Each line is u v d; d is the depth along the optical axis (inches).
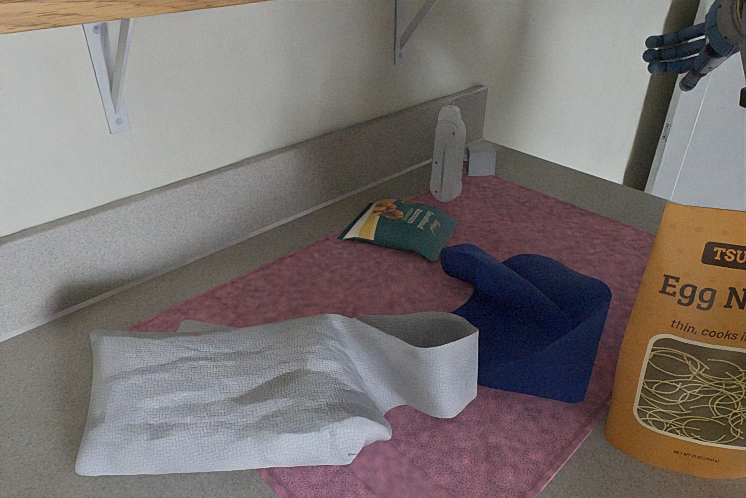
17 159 21.18
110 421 17.20
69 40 20.85
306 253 27.91
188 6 17.93
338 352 19.31
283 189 30.01
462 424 18.91
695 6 63.55
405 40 32.34
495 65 40.63
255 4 25.54
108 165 23.69
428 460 17.69
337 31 29.41
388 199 30.58
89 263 23.97
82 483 17.09
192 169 26.58
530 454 17.91
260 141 28.70
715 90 56.89
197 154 26.45
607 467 17.71
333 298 24.80
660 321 15.56
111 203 24.20
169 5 17.51
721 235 14.32
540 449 18.07
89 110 22.30
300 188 30.85
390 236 27.65
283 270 26.62
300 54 28.34
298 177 30.43
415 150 36.68
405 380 18.46
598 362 21.49
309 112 30.21
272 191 29.53
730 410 15.78
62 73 21.12
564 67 47.87
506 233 29.73
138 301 24.77
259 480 17.22
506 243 28.87
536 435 18.55
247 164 27.85
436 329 20.70
